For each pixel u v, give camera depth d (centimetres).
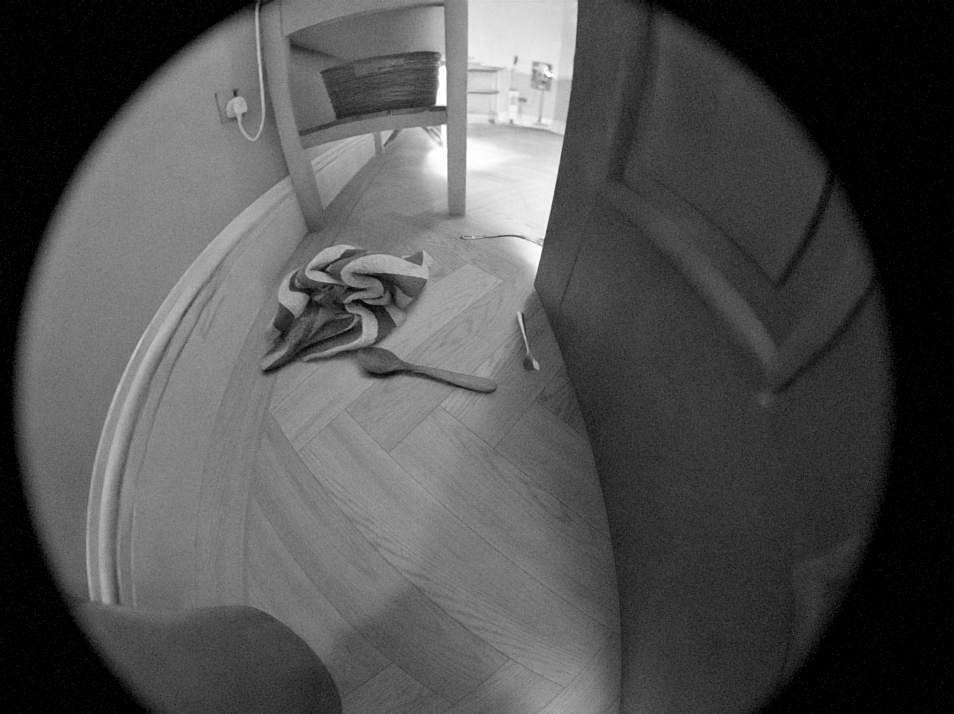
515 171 92.9
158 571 15.5
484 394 36.9
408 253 54.3
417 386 37.5
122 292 14.5
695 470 14.8
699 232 12.2
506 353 40.3
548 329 42.9
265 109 28.4
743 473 10.2
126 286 15.0
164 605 13.7
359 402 36.3
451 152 48.7
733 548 9.7
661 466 19.0
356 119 38.4
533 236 59.0
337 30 17.1
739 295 10.2
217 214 29.9
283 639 17.8
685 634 11.0
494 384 36.6
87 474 9.1
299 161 44.1
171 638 6.4
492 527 28.4
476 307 45.2
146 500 17.6
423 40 36.0
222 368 36.9
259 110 26.8
